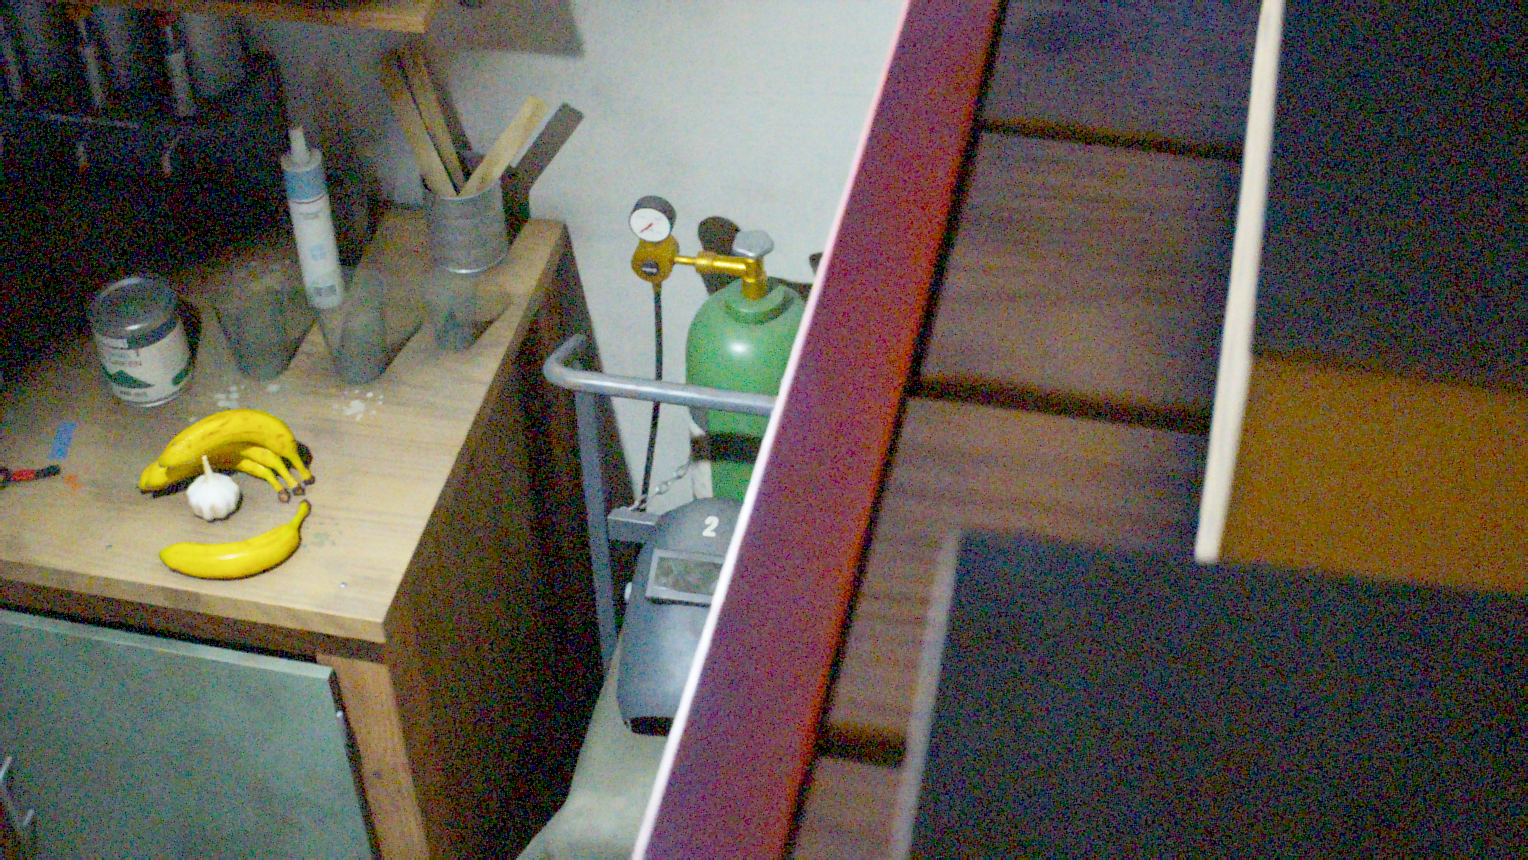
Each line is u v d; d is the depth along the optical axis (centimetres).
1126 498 73.3
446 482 251.9
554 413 300.5
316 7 229.6
